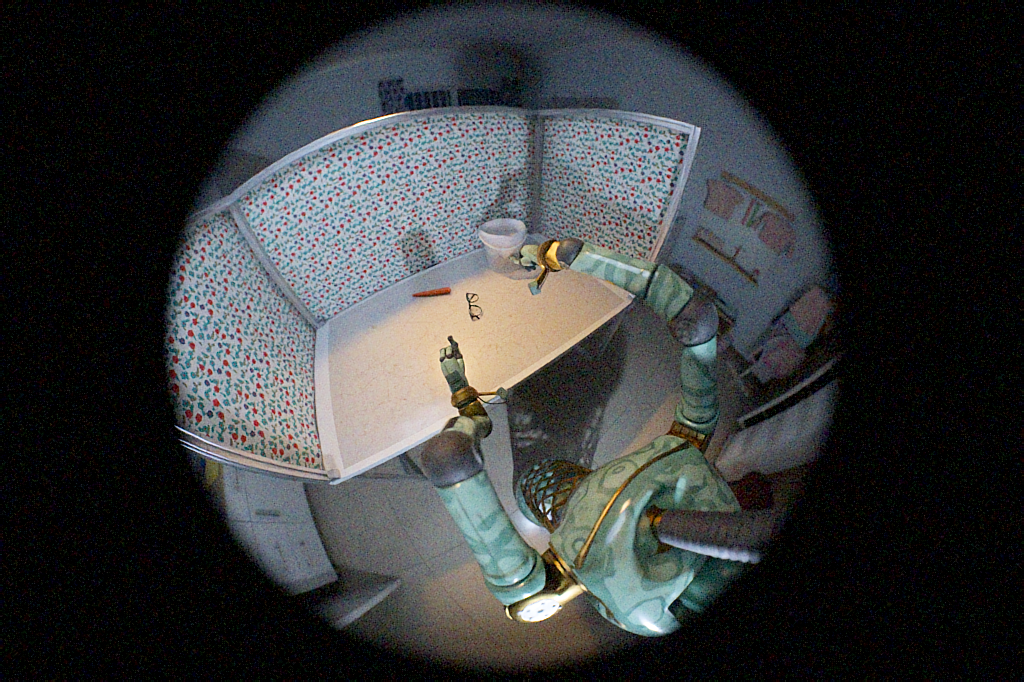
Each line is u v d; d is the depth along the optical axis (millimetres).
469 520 153
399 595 474
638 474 189
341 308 773
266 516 334
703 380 190
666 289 193
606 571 111
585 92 1122
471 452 190
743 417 864
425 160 574
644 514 154
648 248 624
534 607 101
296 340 533
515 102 1598
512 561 134
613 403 1246
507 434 1165
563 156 685
